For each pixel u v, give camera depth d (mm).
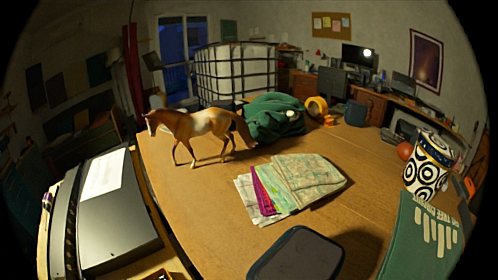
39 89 850
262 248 192
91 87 1840
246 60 1834
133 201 258
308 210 243
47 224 131
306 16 2210
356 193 255
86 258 114
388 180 263
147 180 1373
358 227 190
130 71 2007
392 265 85
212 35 3176
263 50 1899
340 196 258
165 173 339
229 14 3134
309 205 248
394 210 191
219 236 212
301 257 105
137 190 285
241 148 421
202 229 222
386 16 1090
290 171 287
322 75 1649
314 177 270
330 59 2307
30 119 711
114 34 1761
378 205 215
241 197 277
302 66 2826
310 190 247
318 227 210
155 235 201
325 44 2240
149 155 403
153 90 2789
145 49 2357
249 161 373
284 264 102
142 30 2118
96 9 1179
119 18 1654
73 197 236
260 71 2015
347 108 502
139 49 2272
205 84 2303
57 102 1330
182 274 177
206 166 361
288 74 2668
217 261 175
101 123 1695
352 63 1755
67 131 1490
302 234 126
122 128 2529
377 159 336
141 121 2383
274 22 2794
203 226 227
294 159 321
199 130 307
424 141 174
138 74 2045
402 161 308
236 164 365
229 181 318
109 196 258
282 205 242
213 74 1945
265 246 195
